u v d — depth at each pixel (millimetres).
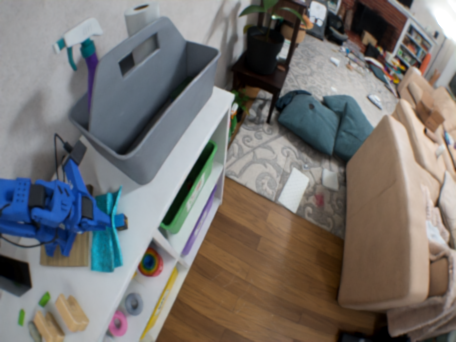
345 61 2396
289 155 1334
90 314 234
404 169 622
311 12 2554
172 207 680
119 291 269
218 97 523
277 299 884
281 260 989
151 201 360
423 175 811
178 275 845
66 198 215
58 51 185
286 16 1237
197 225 788
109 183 366
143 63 348
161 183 381
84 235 290
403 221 533
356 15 2922
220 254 983
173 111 344
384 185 731
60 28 241
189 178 675
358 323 794
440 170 929
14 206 125
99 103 278
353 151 1248
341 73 2136
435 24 1529
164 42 379
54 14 206
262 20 1349
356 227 896
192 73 524
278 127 1458
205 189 733
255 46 1080
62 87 319
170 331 758
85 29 216
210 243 1006
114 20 384
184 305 834
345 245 955
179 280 833
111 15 365
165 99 483
